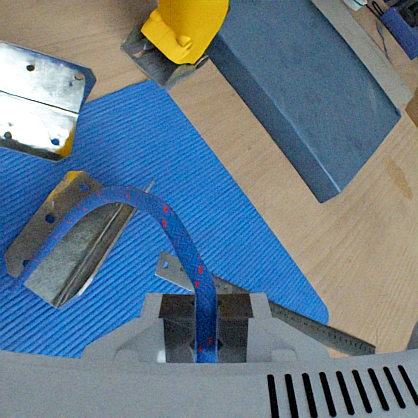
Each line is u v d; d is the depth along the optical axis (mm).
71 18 467
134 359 95
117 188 152
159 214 133
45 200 358
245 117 561
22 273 261
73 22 466
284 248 497
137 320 114
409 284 629
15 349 297
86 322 338
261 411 68
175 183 448
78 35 462
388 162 745
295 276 489
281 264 484
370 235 615
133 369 80
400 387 70
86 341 332
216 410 69
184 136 482
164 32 452
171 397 72
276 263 480
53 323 323
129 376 77
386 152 757
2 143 355
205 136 505
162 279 394
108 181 405
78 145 402
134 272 382
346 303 525
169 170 451
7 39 406
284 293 469
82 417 66
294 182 561
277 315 449
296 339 103
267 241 486
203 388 75
